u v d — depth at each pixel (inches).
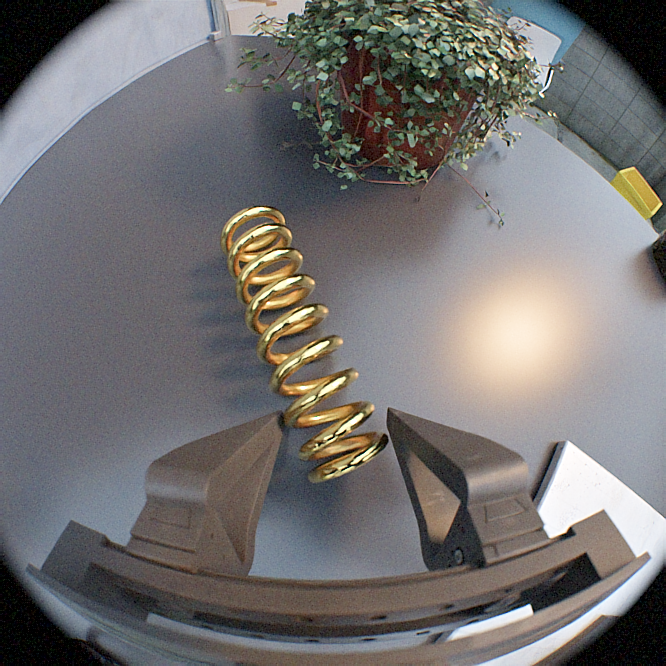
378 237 7.70
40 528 4.51
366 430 6.17
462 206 8.29
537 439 6.15
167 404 6.13
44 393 5.88
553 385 6.61
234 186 8.17
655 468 5.67
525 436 6.18
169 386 6.26
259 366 6.51
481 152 9.40
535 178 9.24
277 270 7.27
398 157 7.62
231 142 8.92
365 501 5.69
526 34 22.68
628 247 8.69
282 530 5.41
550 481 5.46
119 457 5.62
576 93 52.61
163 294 6.97
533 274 7.65
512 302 7.30
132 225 7.68
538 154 9.93
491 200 8.50
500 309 7.21
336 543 5.37
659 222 51.86
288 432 6.10
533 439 6.15
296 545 5.31
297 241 7.56
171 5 8.94
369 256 7.50
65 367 6.19
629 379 6.73
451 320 7.04
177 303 6.90
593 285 7.75
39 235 7.65
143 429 5.90
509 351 6.85
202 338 6.65
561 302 7.42
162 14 9.11
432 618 2.03
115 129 9.73
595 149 63.35
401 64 4.94
